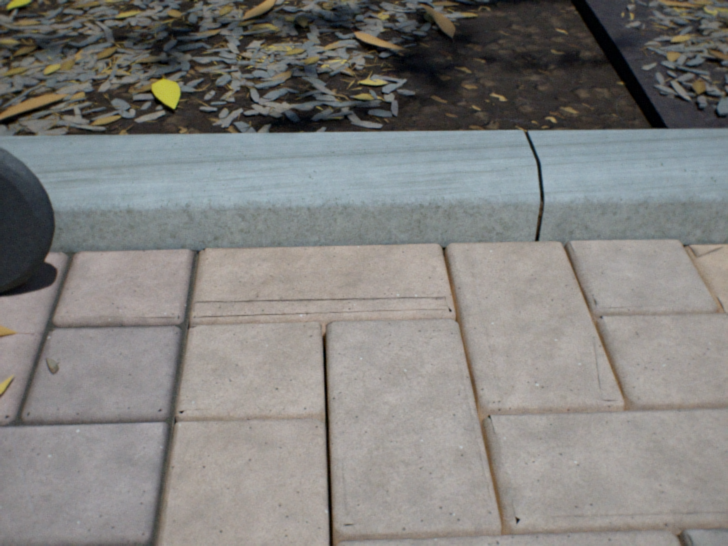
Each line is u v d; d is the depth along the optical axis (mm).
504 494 673
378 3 1318
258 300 844
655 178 917
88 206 883
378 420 727
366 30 1234
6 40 1188
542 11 1304
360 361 781
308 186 897
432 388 757
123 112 1037
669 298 856
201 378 762
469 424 725
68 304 836
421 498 666
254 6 1295
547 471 689
